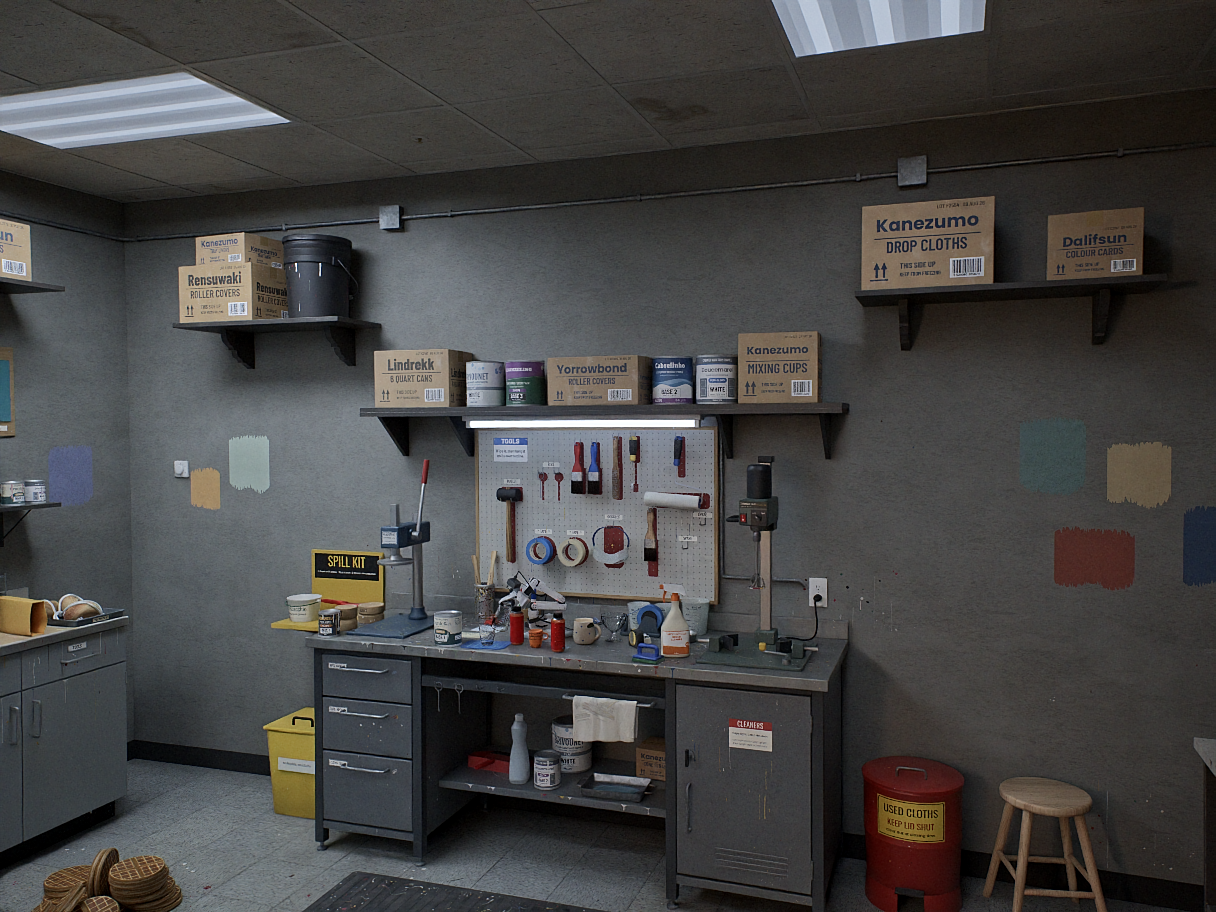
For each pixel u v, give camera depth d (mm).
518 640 3752
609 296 4142
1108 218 3205
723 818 3397
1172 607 3474
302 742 4266
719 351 3989
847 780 3874
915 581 3761
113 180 4572
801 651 3477
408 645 3772
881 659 3813
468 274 4363
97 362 4862
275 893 3623
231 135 3853
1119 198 3486
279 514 4752
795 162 3861
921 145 3701
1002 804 3685
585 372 3936
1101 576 3545
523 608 4233
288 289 4347
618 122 3684
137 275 4993
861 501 3818
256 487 4792
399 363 4217
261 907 3521
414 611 4210
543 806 4322
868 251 3463
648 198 4051
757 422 3946
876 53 3023
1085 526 3557
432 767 3888
